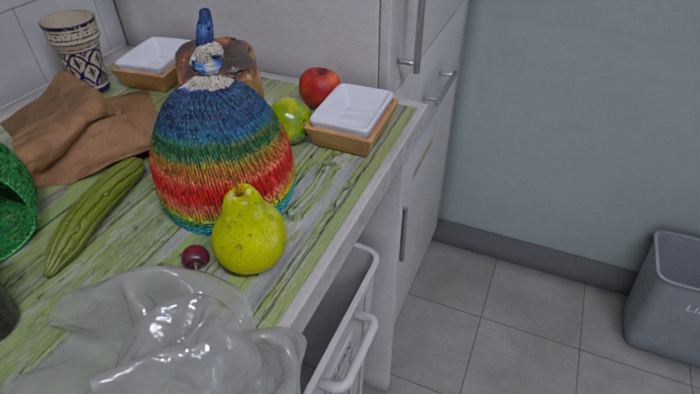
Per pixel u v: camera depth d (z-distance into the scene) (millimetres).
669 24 1104
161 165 514
